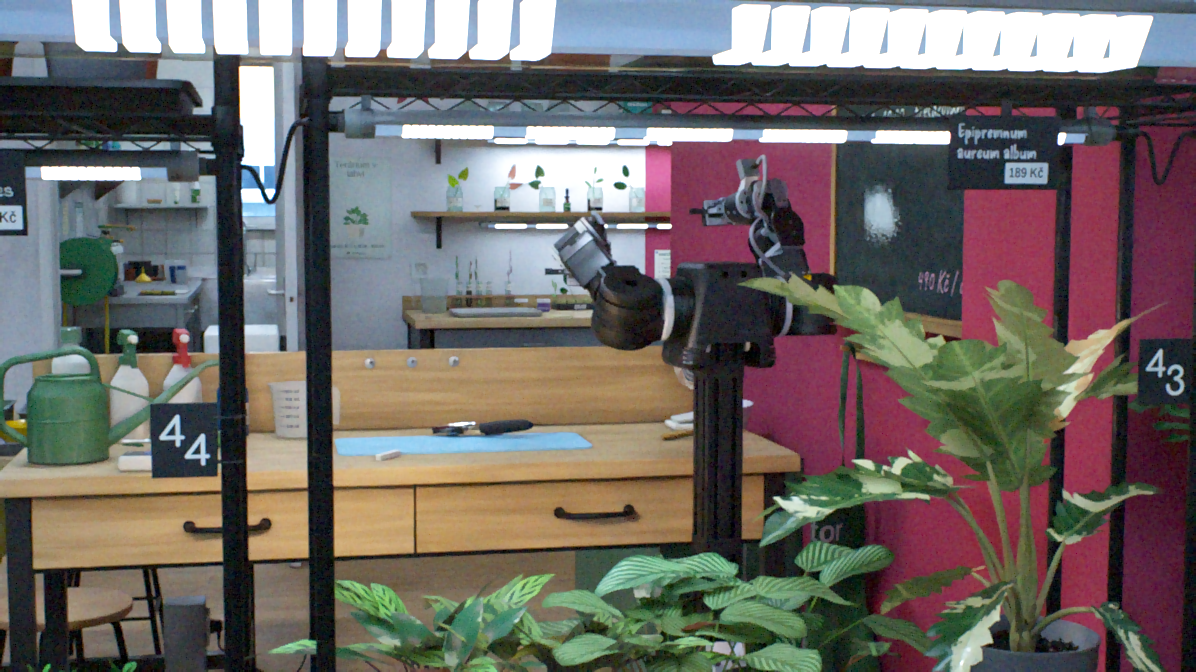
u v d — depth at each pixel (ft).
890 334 5.475
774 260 9.026
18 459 9.234
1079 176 7.331
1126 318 6.477
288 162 18.790
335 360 10.447
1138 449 7.083
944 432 5.740
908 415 10.611
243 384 5.794
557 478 9.182
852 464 11.657
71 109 4.734
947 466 10.007
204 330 31.337
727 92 5.753
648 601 5.900
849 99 5.111
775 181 9.170
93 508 8.785
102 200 31.575
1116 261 7.021
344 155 21.925
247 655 5.875
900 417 10.747
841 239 11.693
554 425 10.733
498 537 9.264
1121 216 6.454
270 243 33.365
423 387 10.580
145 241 32.849
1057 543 6.500
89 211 29.299
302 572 19.018
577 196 22.634
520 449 9.581
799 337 12.788
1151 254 7.015
